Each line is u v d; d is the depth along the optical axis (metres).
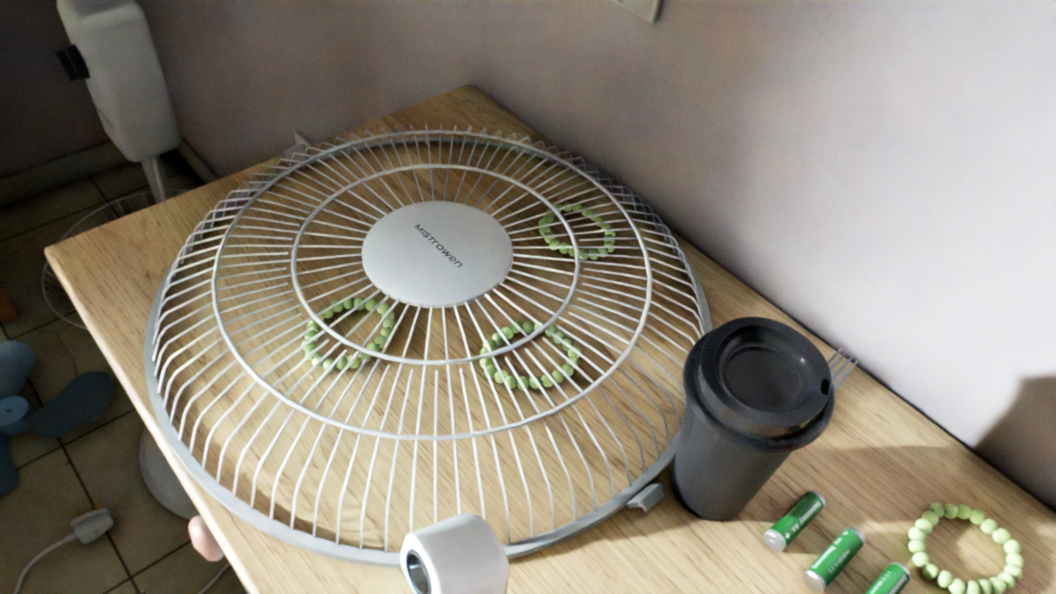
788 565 0.476
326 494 0.485
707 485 0.452
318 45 1.100
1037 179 0.435
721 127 0.598
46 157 1.872
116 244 0.623
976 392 0.529
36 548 1.287
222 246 0.554
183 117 1.897
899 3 0.451
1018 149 0.436
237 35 1.339
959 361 0.528
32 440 1.427
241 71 1.407
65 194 1.907
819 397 0.387
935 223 0.496
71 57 0.840
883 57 0.473
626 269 0.649
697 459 0.439
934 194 0.488
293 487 0.487
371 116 1.070
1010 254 0.467
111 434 1.450
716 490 0.451
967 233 0.482
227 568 1.292
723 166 0.615
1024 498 0.522
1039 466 0.516
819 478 0.521
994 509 0.514
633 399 0.556
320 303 0.596
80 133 1.895
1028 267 0.462
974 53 0.431
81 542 1.301
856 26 0.477
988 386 0.519
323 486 0.489
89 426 1.458
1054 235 0.441
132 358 0.546
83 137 1.906
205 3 1.393
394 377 0.553
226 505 0.469
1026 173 0.438
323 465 0.499
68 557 1.281
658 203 0.695
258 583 0.443
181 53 1.659
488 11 0.759
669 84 0.620
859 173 0.523
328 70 1.112
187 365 0.545
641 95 0.650
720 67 0.573
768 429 0.379
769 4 0.517
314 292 0.604
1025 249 0.458
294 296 0.599
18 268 1.723
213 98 1.623
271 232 0.647
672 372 0.576
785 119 0.550
